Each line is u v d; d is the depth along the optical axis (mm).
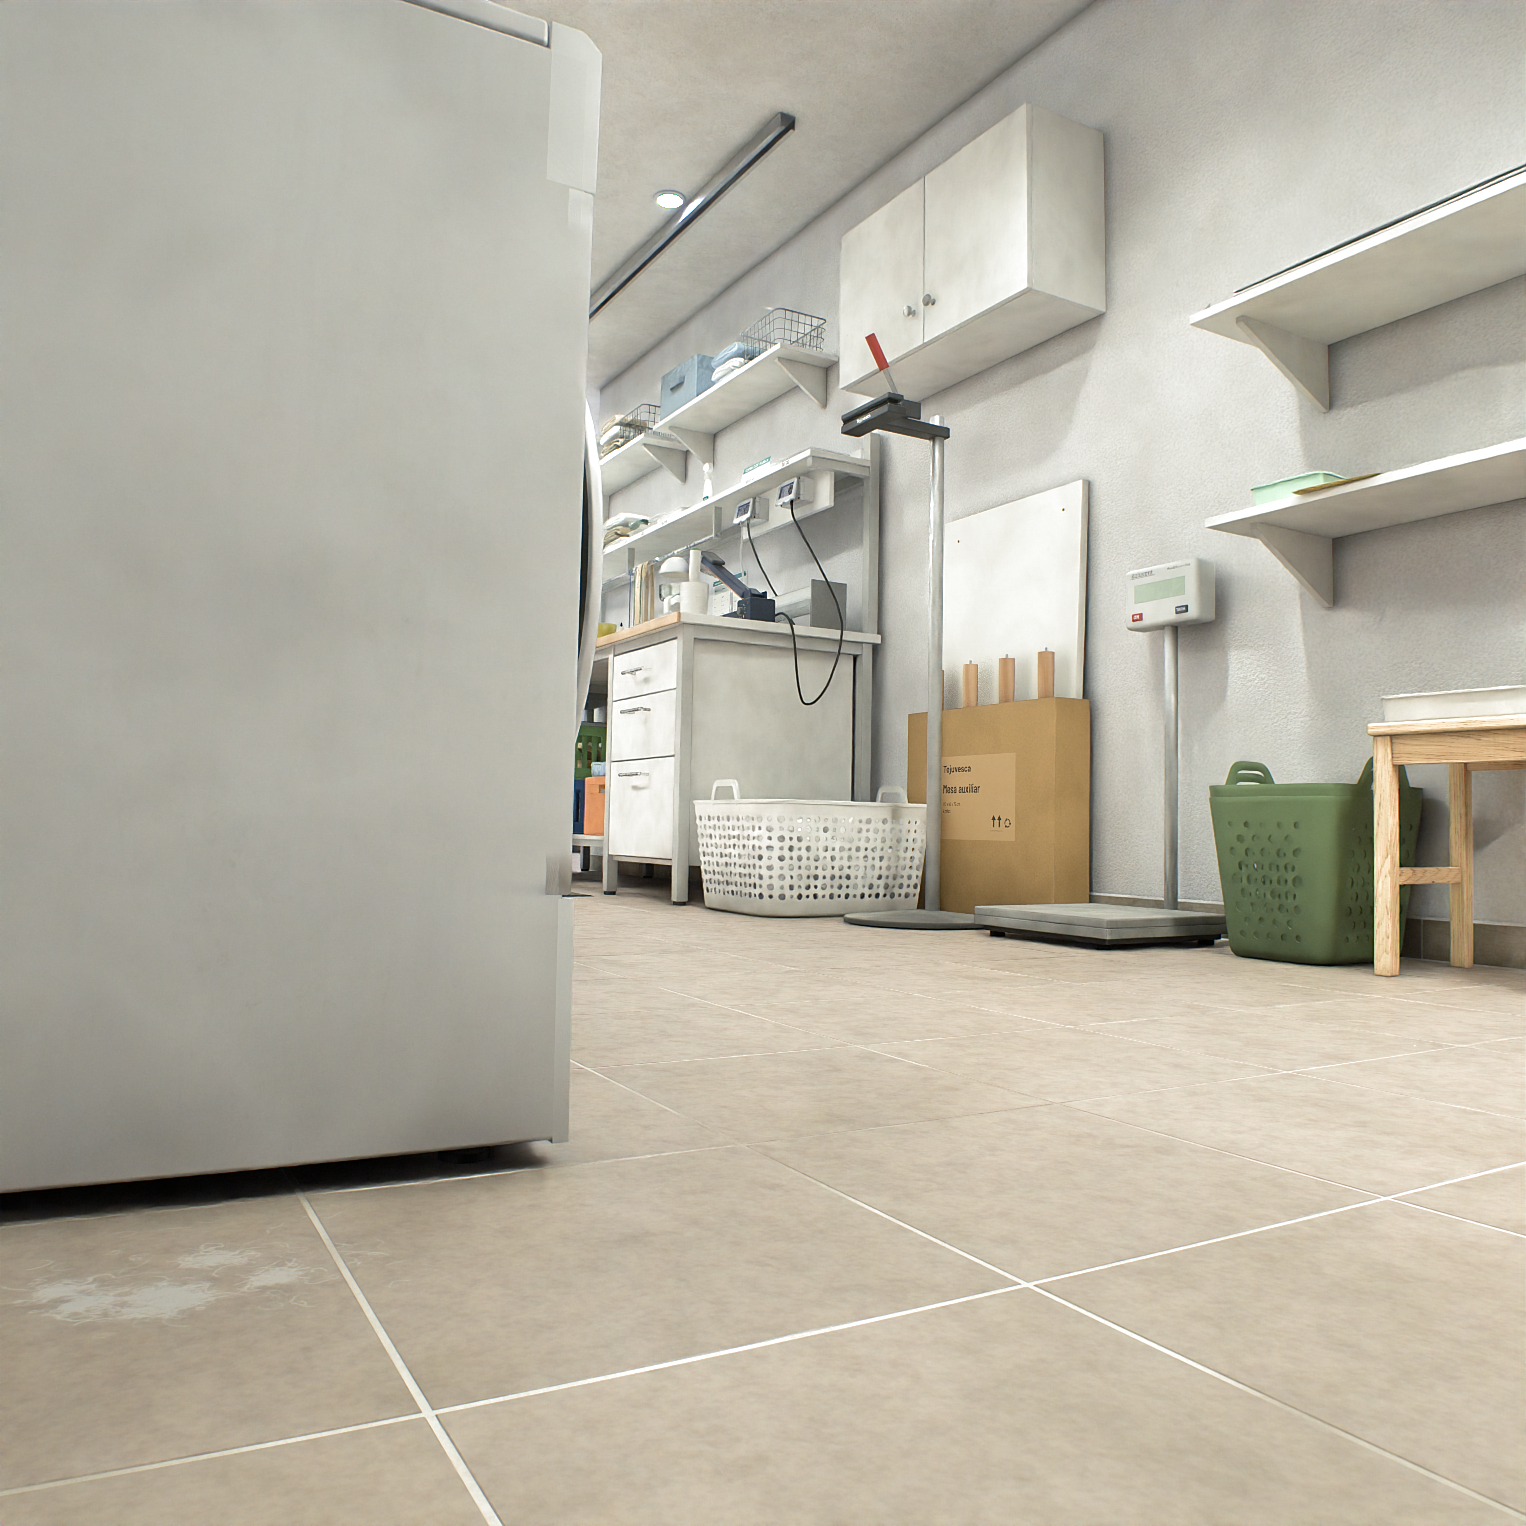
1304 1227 746
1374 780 2144
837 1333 581
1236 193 2897
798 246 4751
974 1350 564
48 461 721
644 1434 478
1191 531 2985
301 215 800
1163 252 3097
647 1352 556
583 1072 1190
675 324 5671
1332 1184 839
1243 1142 956
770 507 4441
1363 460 2577
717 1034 1428
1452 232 2132
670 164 4270
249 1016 765
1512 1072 1246
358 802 805
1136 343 3169
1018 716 3296
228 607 769
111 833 731
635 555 5581
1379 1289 641
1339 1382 529
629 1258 679
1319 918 2264
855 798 4086
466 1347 555
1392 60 2536
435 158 847
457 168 855
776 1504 429
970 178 3362
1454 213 2065
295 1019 779
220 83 777
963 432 3794
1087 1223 753
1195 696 2953
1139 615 2973
